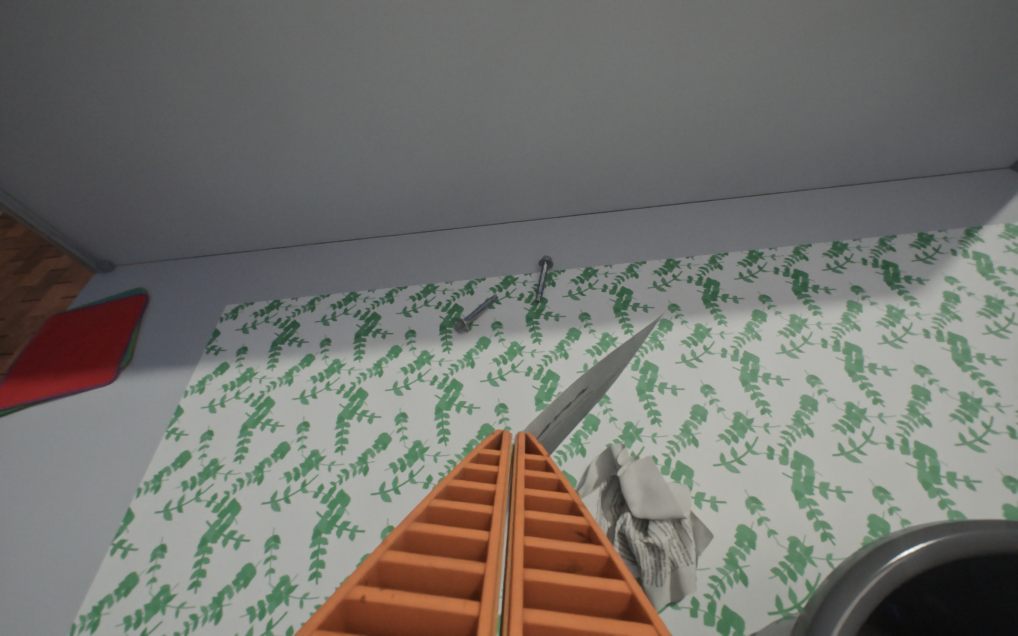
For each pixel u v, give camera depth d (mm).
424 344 611
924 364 518
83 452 554
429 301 663
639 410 516
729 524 429
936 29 534
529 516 91
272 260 765
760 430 486
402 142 621
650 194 734
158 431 563
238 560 452
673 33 519
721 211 733
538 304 638
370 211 727
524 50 525
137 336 677
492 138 624
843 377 517
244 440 541
